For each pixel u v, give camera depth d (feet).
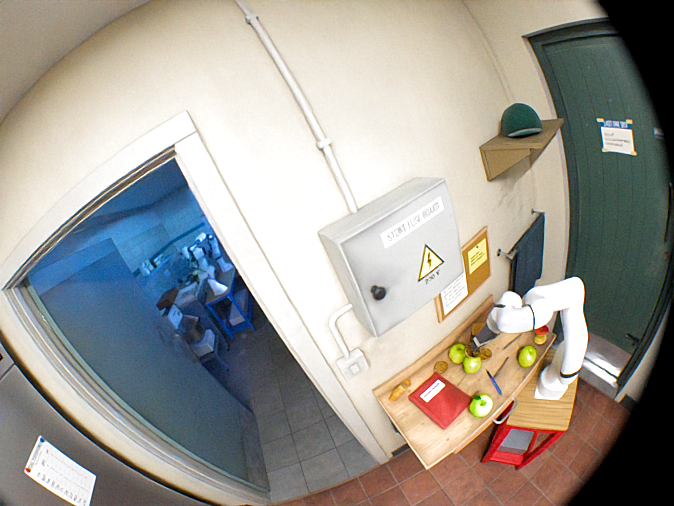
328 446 4.294
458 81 1.967
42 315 1.918
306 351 2.148
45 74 1.194
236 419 4.967
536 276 2.528
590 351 1.587
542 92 1.587
